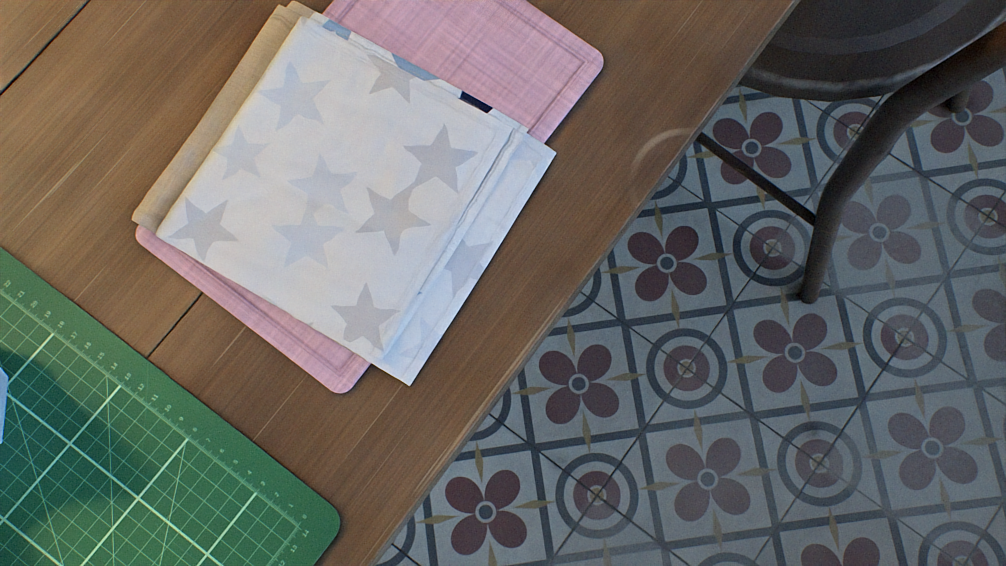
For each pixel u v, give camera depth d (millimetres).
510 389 1361
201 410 602
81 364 609
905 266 1396
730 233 1409
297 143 631
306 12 658
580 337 1376
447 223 620
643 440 1344
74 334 613
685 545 1313
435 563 1310
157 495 591
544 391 1360
